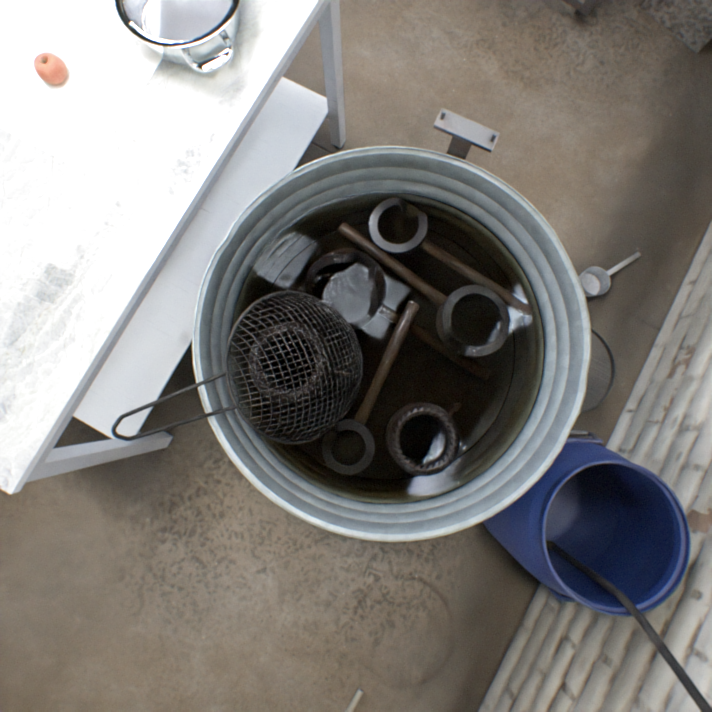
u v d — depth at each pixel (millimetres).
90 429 1704
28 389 939
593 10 1978
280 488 919
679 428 1374
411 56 1941
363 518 936
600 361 1743
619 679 1094
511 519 1175
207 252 1565
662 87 1923
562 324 1004
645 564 1166
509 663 1531
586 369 923
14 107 1035
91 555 1637
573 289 956
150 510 1661
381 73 1929
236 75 1048
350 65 1934
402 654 1590
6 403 935
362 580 1627
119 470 1682
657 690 985
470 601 1617
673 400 1469
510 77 1927
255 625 1603
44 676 1576
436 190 1091
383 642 1596
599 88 1921
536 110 1905
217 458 1690
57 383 941
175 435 1702
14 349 952
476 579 1628
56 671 1578
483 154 1874
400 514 958
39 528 1650
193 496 1669
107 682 1574
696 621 991
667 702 955
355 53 1943
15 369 946
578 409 911
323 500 964
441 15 1972
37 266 979
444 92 1916
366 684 1576
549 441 925
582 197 1847
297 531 1652
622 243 1818
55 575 1626
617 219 1833
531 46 1950
